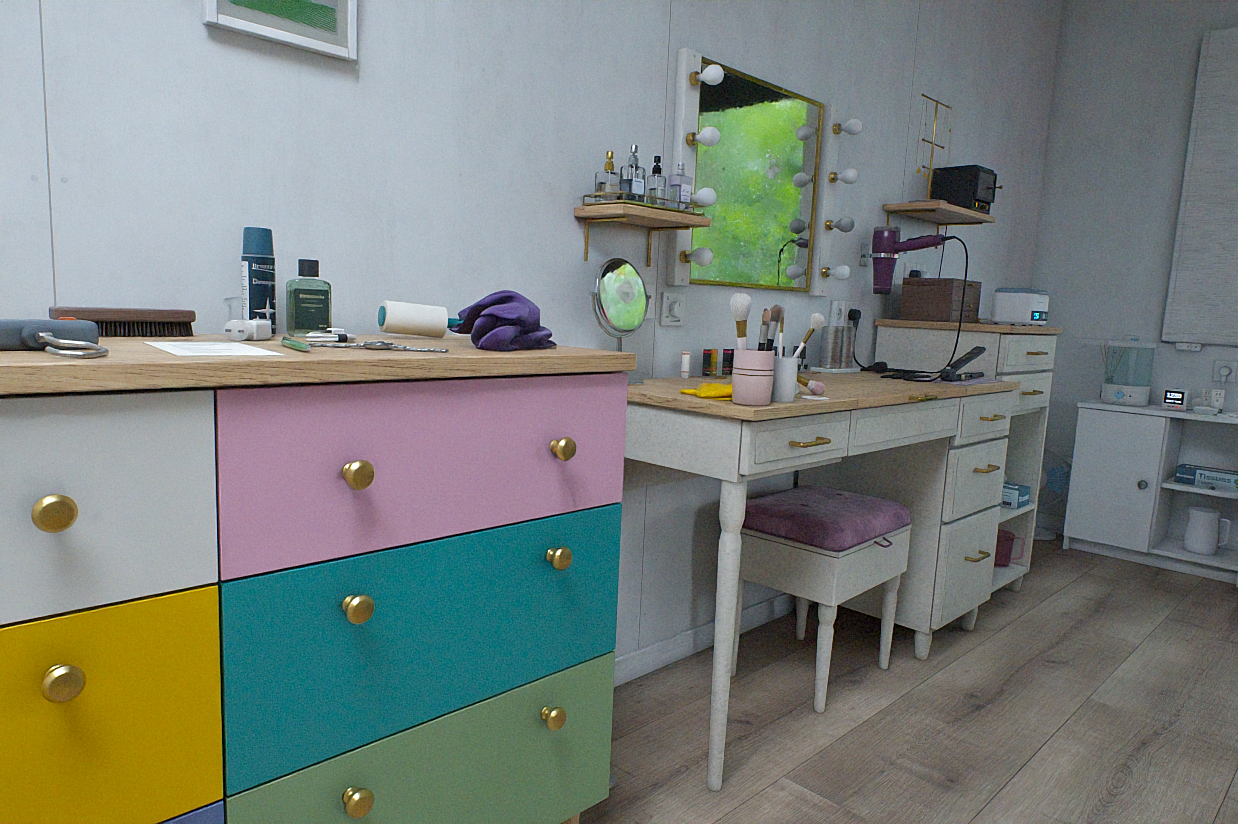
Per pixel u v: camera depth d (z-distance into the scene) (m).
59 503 0.712
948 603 2.231
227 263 1.254
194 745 0.853
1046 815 1.570
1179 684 2.175
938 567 2.189
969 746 1.811
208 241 1.231
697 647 2.233
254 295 1.207
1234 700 2.096
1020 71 3.321
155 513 0.797
